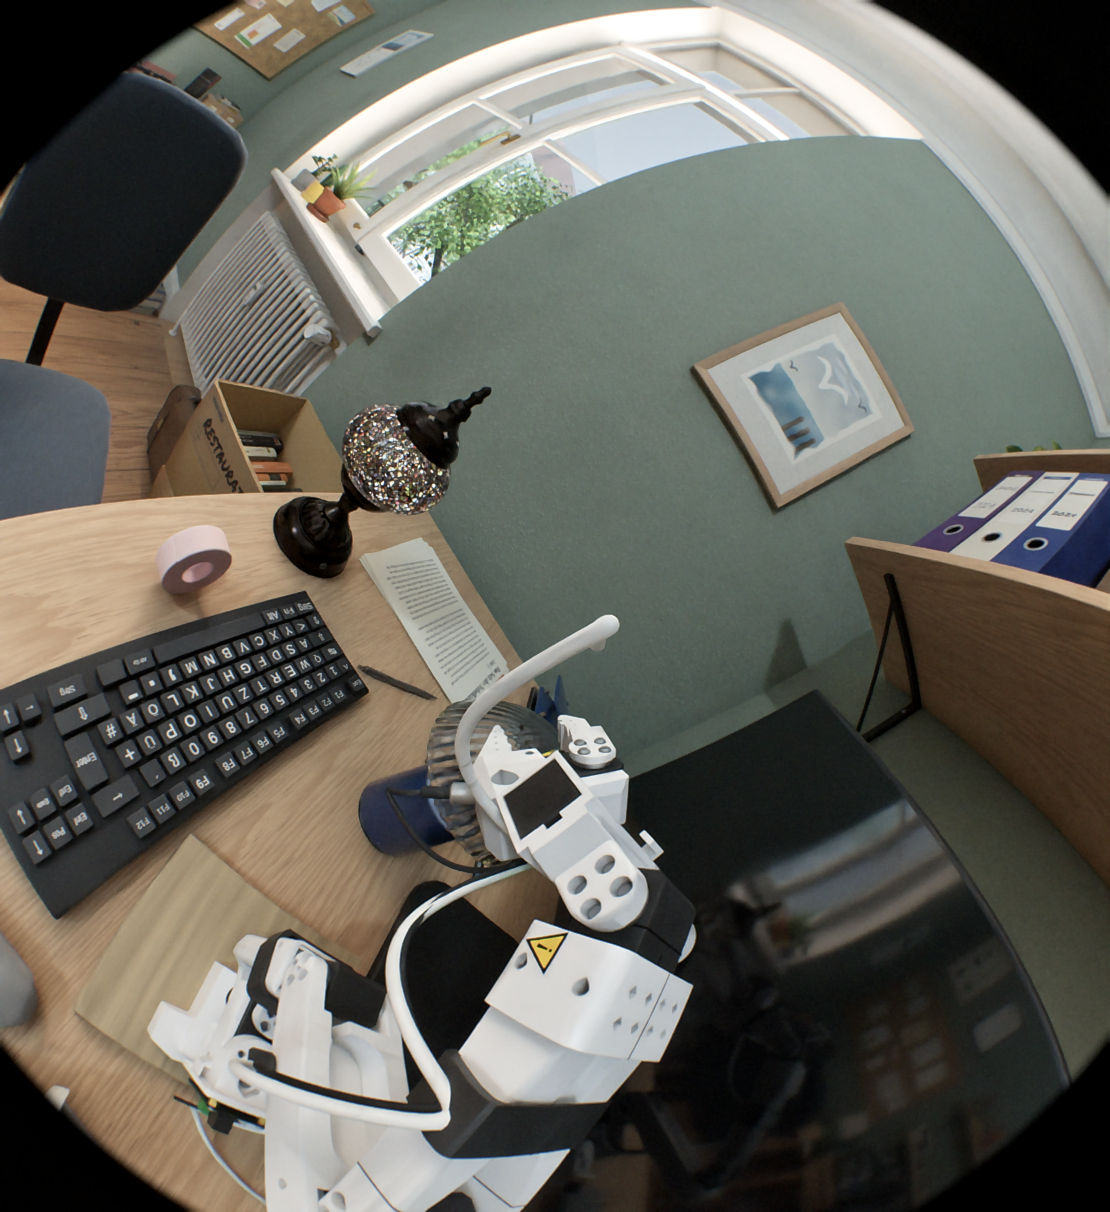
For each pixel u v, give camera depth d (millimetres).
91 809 104
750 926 196
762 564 773
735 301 622
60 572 135
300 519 389
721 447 725
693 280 624
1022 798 214
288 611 338
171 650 207
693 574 806
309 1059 57
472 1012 251
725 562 787
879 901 149
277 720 276
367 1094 63
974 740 326
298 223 764
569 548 836
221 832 193
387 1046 88
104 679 146
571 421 763
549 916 457
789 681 811
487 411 784
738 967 171
